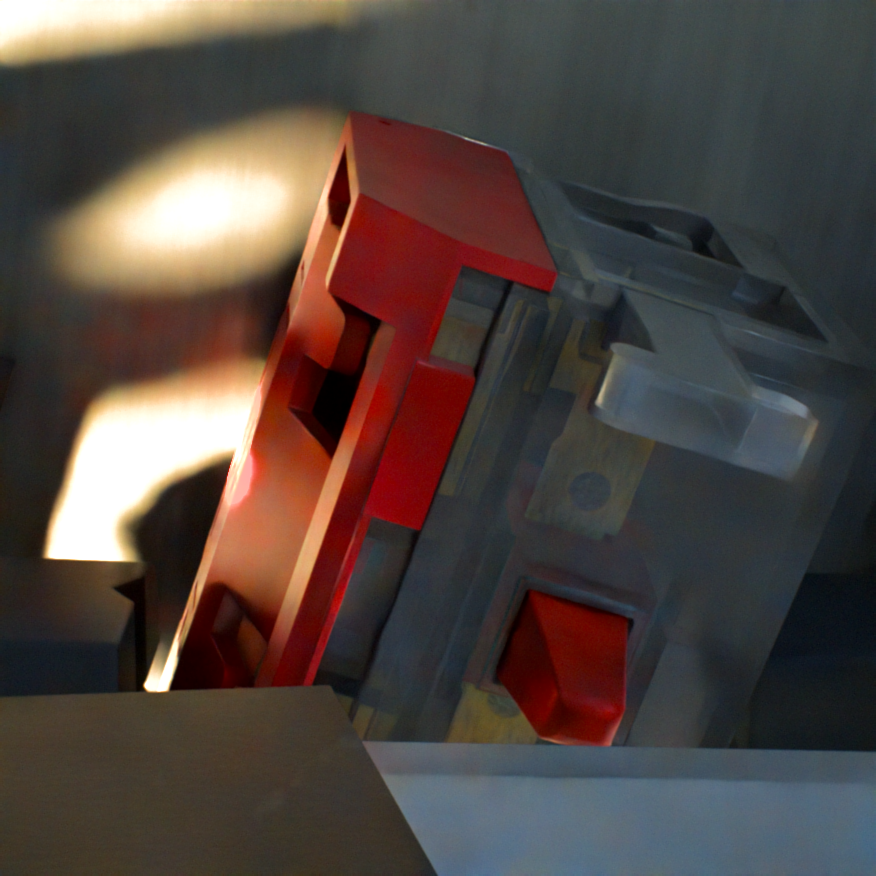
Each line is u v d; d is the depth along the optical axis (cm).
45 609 11.6
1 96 12.4
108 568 12.3
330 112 12.6
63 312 12.9
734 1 12.5
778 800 7.2
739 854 6.8
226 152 12.6
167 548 13.5
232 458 13.3
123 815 6.2
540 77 12.5
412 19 12.4
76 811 6.3
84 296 12.9
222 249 12.8
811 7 12.5
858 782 7.4
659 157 12.8
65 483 13.3
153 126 12.5
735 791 7.3
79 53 12.3
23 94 12.4
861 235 13.0
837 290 13.1
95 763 6.9
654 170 12.8
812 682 11.2
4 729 7.4
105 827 6.1
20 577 12.1
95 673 11.2
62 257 12.8
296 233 12.8
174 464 13.3
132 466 13.3
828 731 11.3
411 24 12.4
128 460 13.3
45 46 12.3
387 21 12.4
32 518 13.4
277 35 12.4
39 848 5.9
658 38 12.5
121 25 12.3
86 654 11.2
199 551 13.5
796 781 7.4
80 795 6.5
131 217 12.7
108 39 12.3
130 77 12.4
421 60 12.5
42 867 5.7
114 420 13.2
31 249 12.7
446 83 12.5
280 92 12.5
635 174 12.8
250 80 12.5
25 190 12.6
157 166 12.6
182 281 12.9
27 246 12.7
